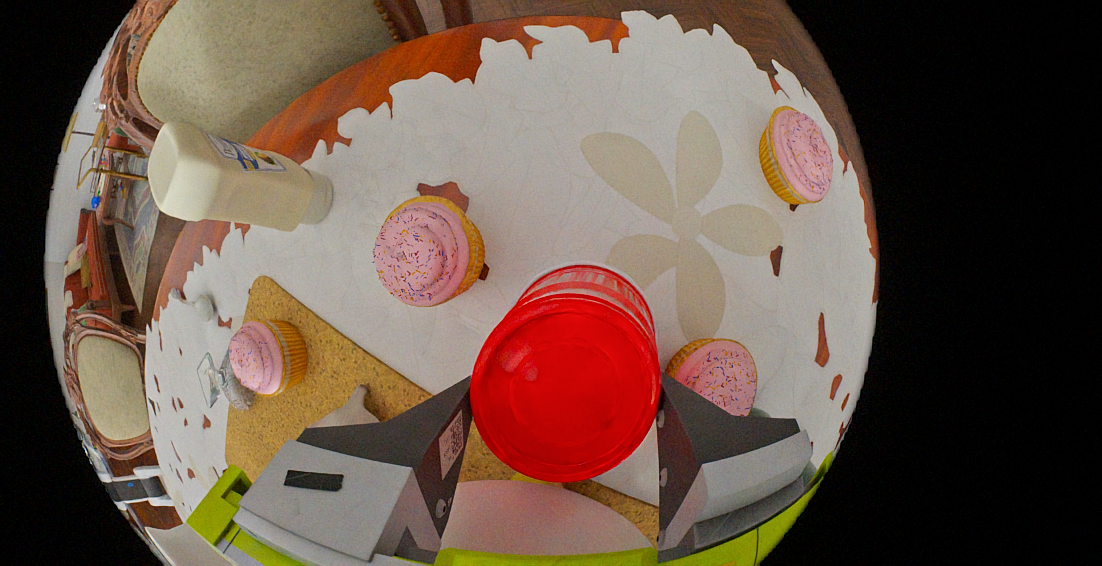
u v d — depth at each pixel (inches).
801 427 5.63
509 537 4.05
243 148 7.96
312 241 11.06
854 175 4.73
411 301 8.14
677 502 2.65
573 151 8.46
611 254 8.12
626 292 6.23
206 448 13.94
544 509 4.84
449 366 9.39
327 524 2.37
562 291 5.00
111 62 7.27
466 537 4.08
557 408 4.50
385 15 10.88
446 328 9.44
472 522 4.46
